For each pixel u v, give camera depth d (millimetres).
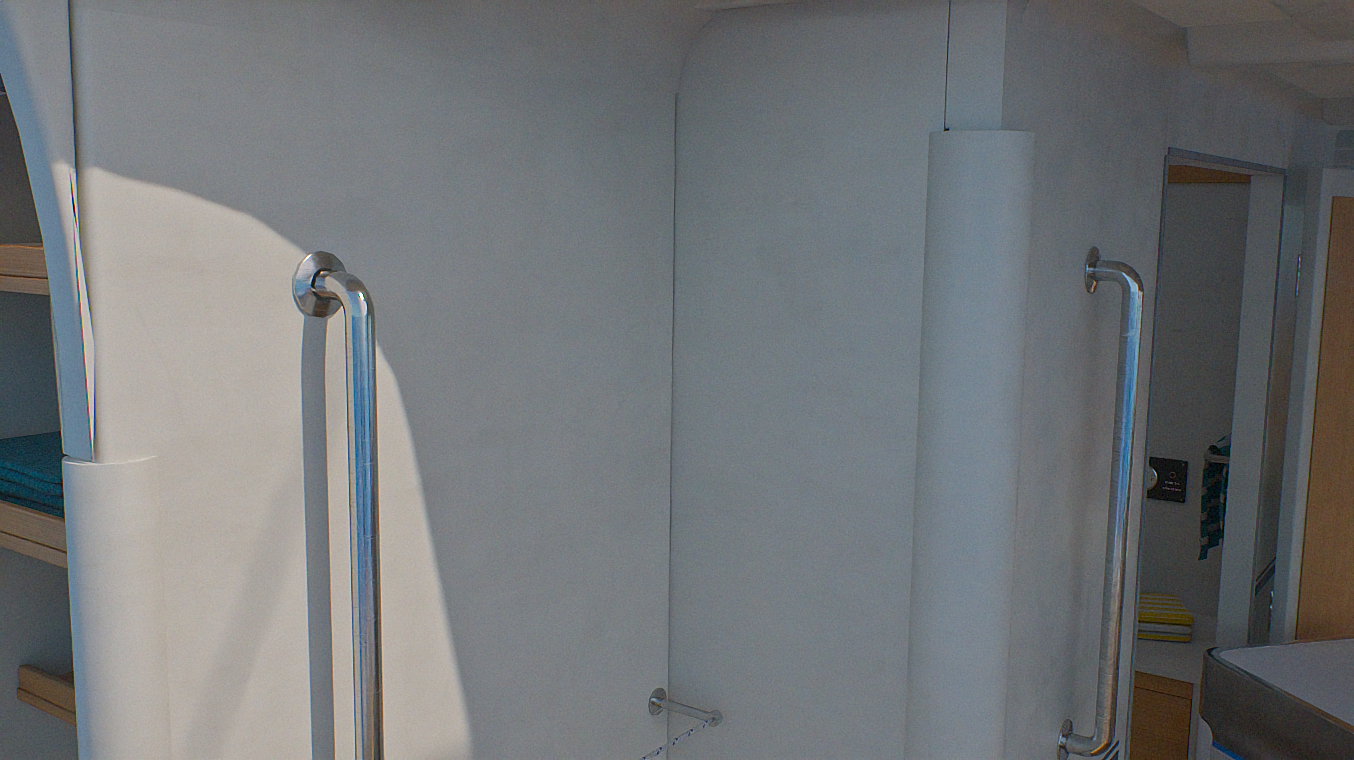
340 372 1065
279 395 1016
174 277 929
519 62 1209
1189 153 1807
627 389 1401
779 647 1427
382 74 1073
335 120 1037
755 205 1384
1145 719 2832
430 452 1160
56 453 1486
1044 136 1313
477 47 1159
